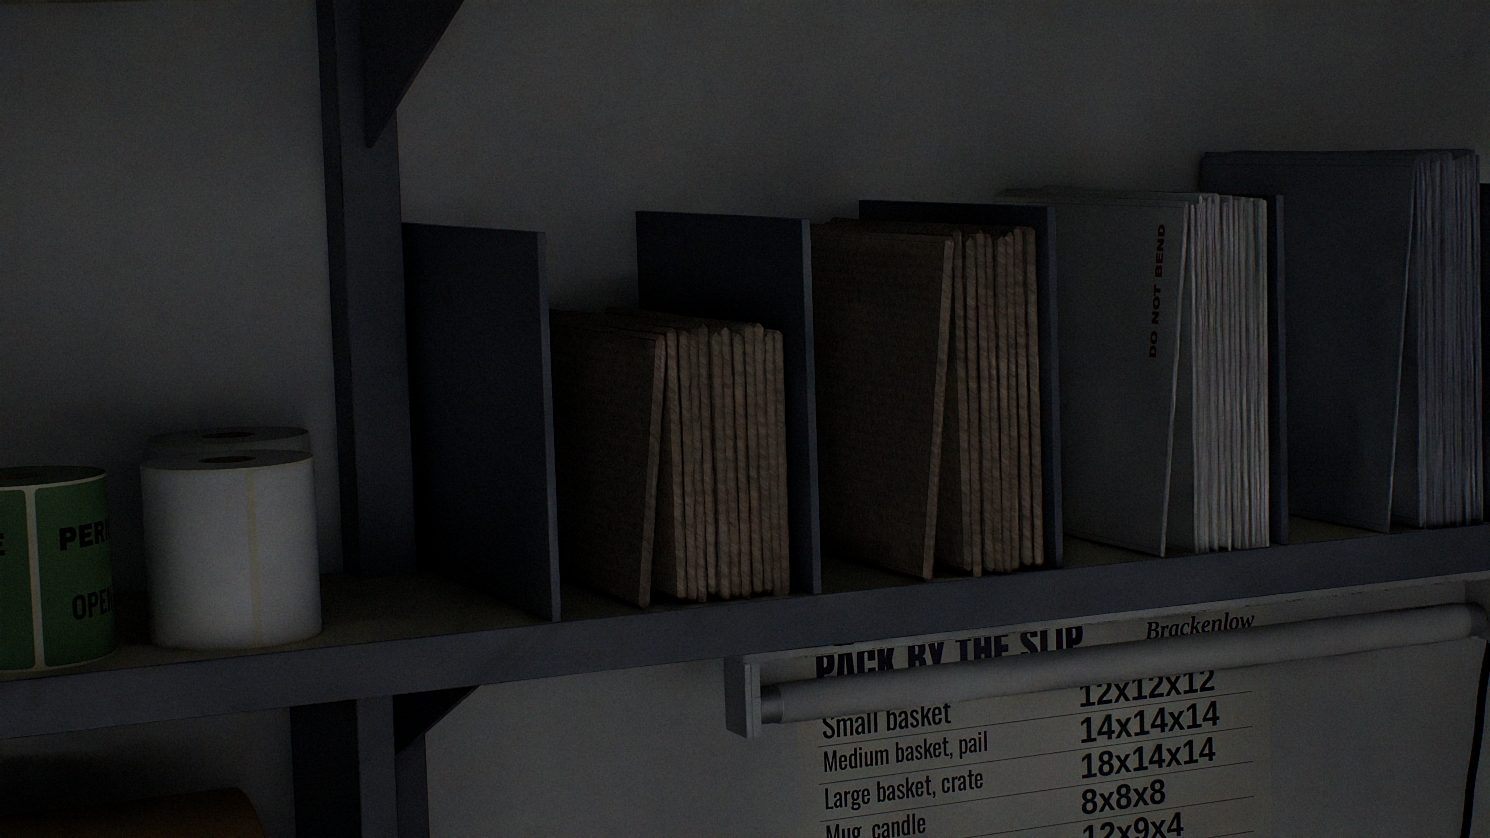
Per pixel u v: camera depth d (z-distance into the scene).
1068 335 2.071
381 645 1.733
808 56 2.131
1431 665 2.393
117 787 1.975
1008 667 2.030
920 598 1.872
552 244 2.065
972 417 1.893
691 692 2.135
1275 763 2.341
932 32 2.169
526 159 2.053
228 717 2.001
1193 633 2.299
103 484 1.720
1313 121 2.306
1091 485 2.037
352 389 1.970
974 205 1.987
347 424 1.983
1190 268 1.948
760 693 1.960
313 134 1.991
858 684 1.986
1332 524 2.078
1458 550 2.035
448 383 1.934
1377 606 2.367
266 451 1.807
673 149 2.096
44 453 1.937
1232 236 1.957
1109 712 2.275
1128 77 2.238
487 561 1.889
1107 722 2.275
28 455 1.933
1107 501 2.018
